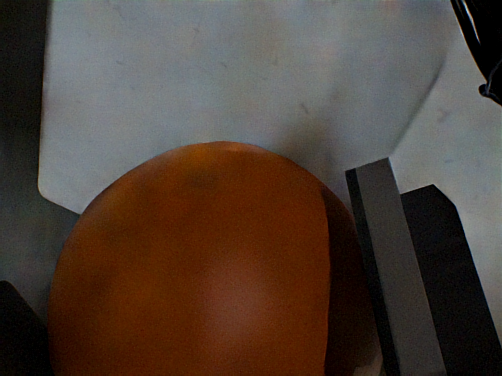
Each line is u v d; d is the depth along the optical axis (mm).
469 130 248
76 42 278
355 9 237
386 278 102
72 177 320
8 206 484
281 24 248
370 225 109
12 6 412
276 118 270
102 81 285
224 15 253
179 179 121
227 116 276
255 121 273
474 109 243
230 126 278
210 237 114
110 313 115
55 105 299
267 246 115
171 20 260
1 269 502
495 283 281
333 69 251
